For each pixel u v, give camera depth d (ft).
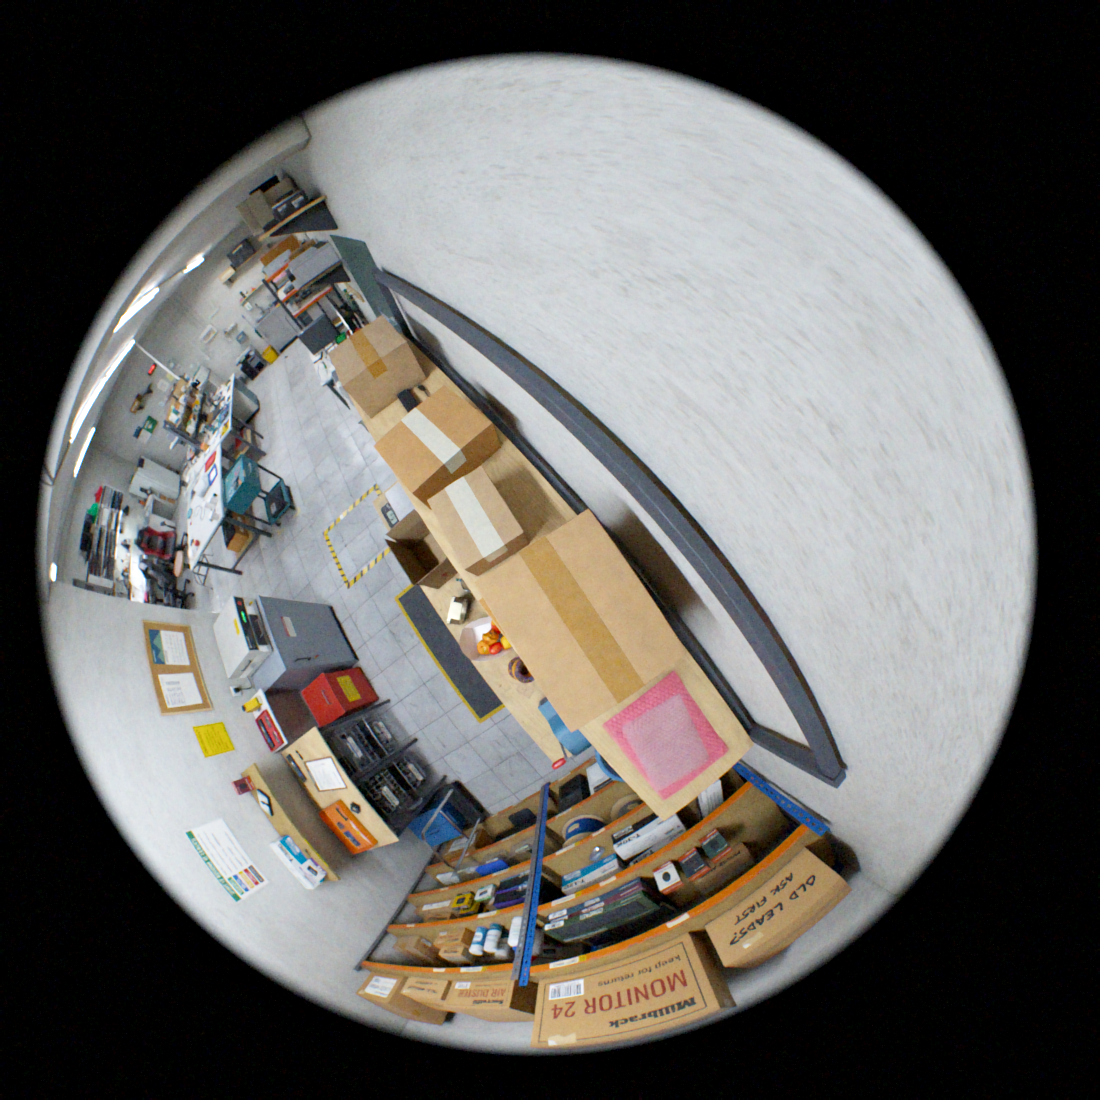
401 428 2.144
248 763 3.153
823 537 0.615
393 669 7.446
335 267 3.202
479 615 4.725
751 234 0.247
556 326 1.046
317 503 8.806
